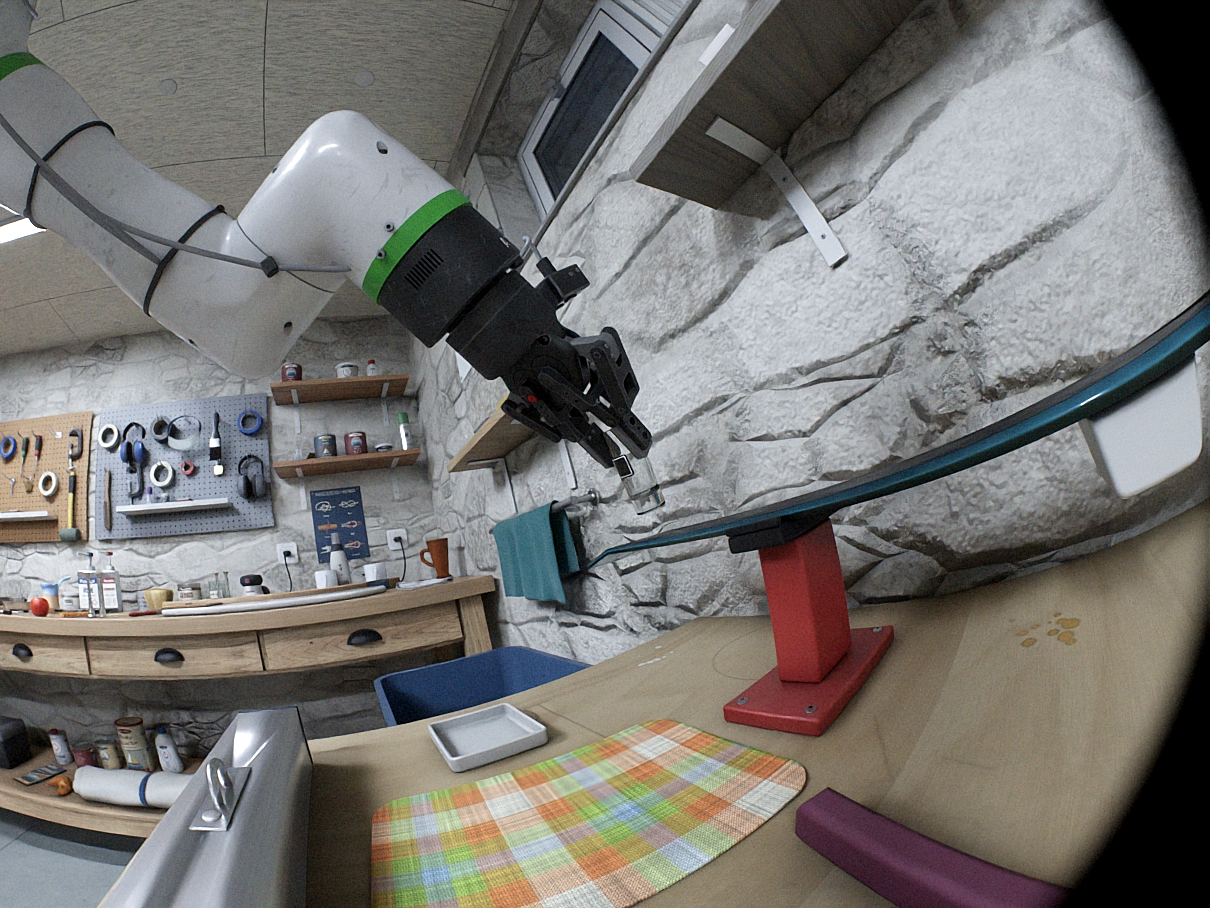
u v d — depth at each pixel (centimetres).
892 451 27.4
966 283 18.4
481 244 25.9
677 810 14.2
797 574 21.4
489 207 103.4
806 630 20.3
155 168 94.5
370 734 33.5
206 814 10.4
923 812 5.5
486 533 129.3
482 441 91.5
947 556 21.3
